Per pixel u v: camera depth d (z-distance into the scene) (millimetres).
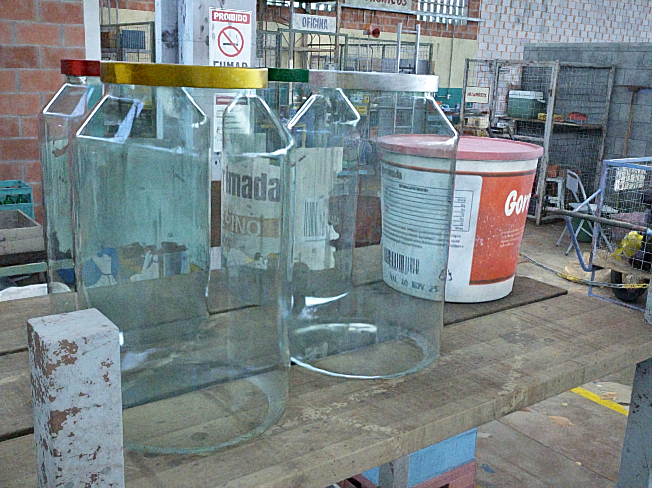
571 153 8793
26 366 572
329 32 9447
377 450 478
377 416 513
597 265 4704
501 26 16502
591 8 18415
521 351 647
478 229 742
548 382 590
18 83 5156
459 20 15743
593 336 693
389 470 1124
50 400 330
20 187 5133
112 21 11096
